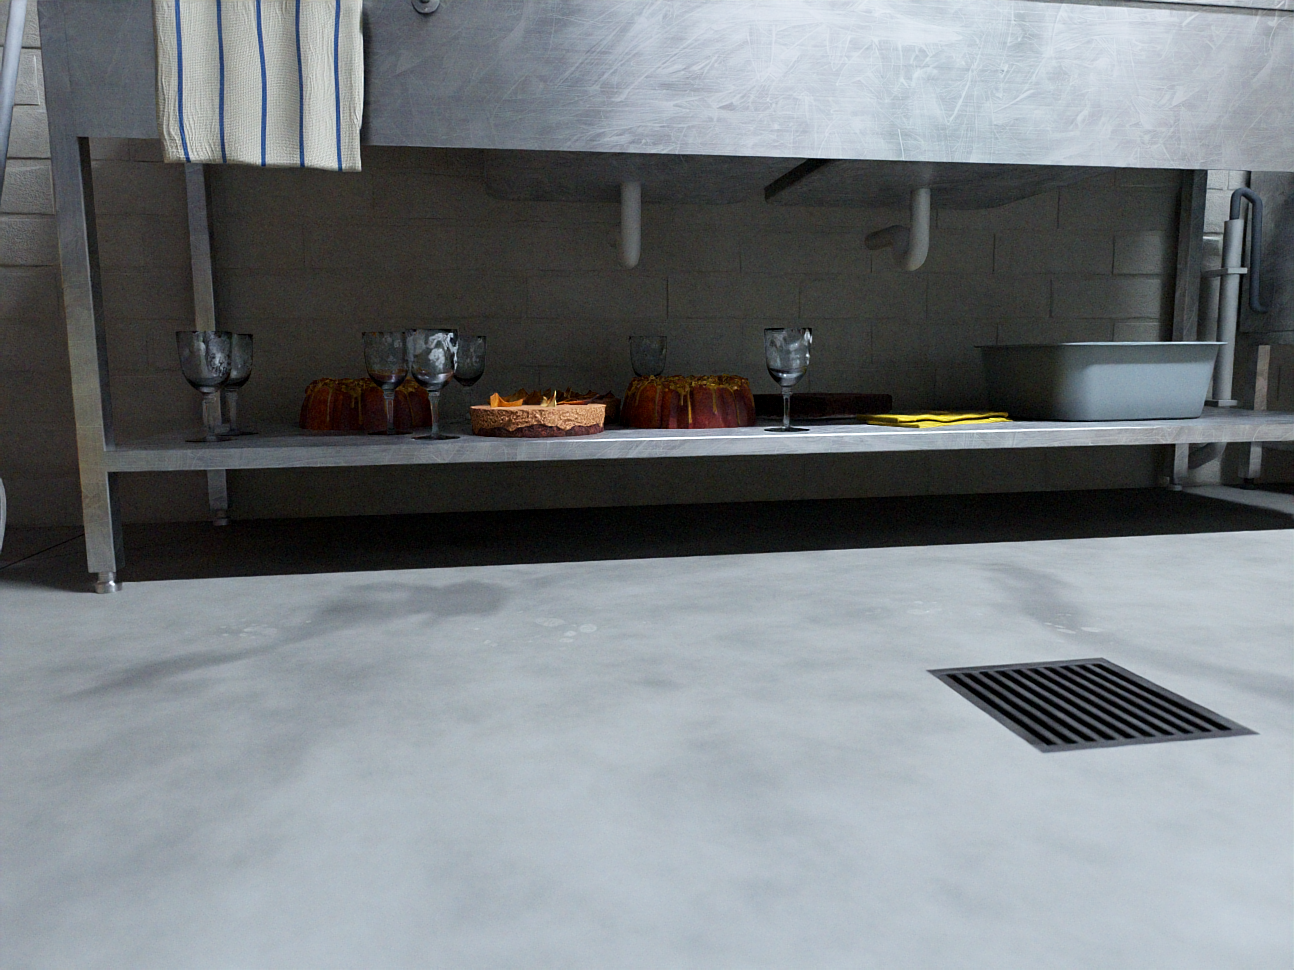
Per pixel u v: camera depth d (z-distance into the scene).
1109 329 2.103
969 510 1.866
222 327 1.783
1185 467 2.113
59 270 1.725
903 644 0.992
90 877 0.553
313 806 0.640
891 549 1.489
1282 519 1.730
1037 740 0.740
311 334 1.815
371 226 1.805
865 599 1.180
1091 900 0.520
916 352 2.030
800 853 0.573
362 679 0.897
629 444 1.342
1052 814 0.619
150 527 1.757
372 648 0.995
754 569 1.355
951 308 2.031
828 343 1.994
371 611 1.144
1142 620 1.074
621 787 0.664
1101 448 2.142
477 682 0.886
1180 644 0.983
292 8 1.116
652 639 1.018
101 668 0.937
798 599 1.183
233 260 1.770
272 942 0.489
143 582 1.309
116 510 1.253
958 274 2.028
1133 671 0.900
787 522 1.747
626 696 0.845
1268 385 2.192
